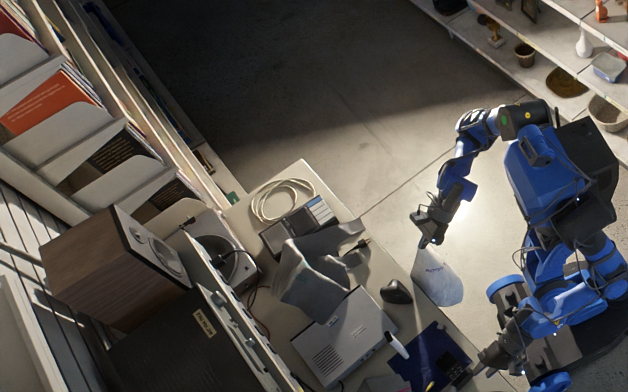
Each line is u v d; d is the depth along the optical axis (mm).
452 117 3539
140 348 1295
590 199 1569
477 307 2848
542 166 1556
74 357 1255
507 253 3018
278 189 2216
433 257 1973
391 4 4143
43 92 1539
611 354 2722
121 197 1895
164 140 2387
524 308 1659
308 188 2214
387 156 3367
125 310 1352
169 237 2122
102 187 1824
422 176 3289
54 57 1502
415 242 3049
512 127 1734
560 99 3431
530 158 1541
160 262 1376
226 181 3078
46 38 1547
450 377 1793
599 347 2570
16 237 1401
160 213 2045
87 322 1430
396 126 3496
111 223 1297
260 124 3499
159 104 3165
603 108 3383
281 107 3578
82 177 1941
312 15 4075
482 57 3790
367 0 4169
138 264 1300
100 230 1286
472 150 1926
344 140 3432
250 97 3625
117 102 1776
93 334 1413
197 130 3277
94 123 1694
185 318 1340
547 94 3453
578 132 1716
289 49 3876
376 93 3648
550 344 2576
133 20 4058
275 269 2023
